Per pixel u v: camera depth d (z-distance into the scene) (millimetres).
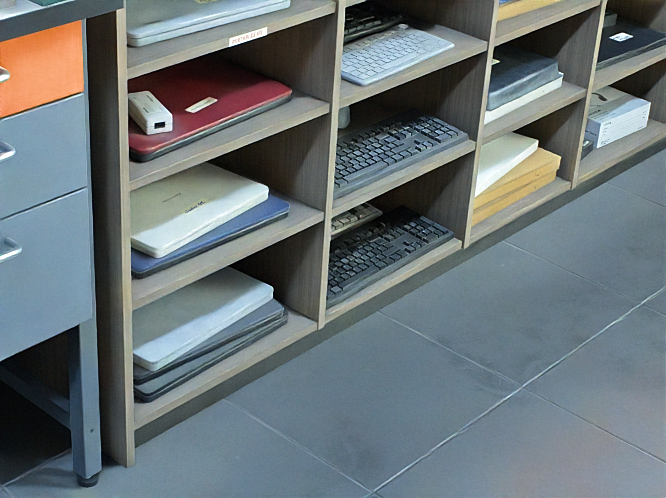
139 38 2039
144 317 2449
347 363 2642
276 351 2534
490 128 2858
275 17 2197
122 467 2326
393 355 2676
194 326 2433
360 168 2605
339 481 2327
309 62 2373
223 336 2453
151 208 2352
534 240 3124
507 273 2984
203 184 2444
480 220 2994
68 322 2022
